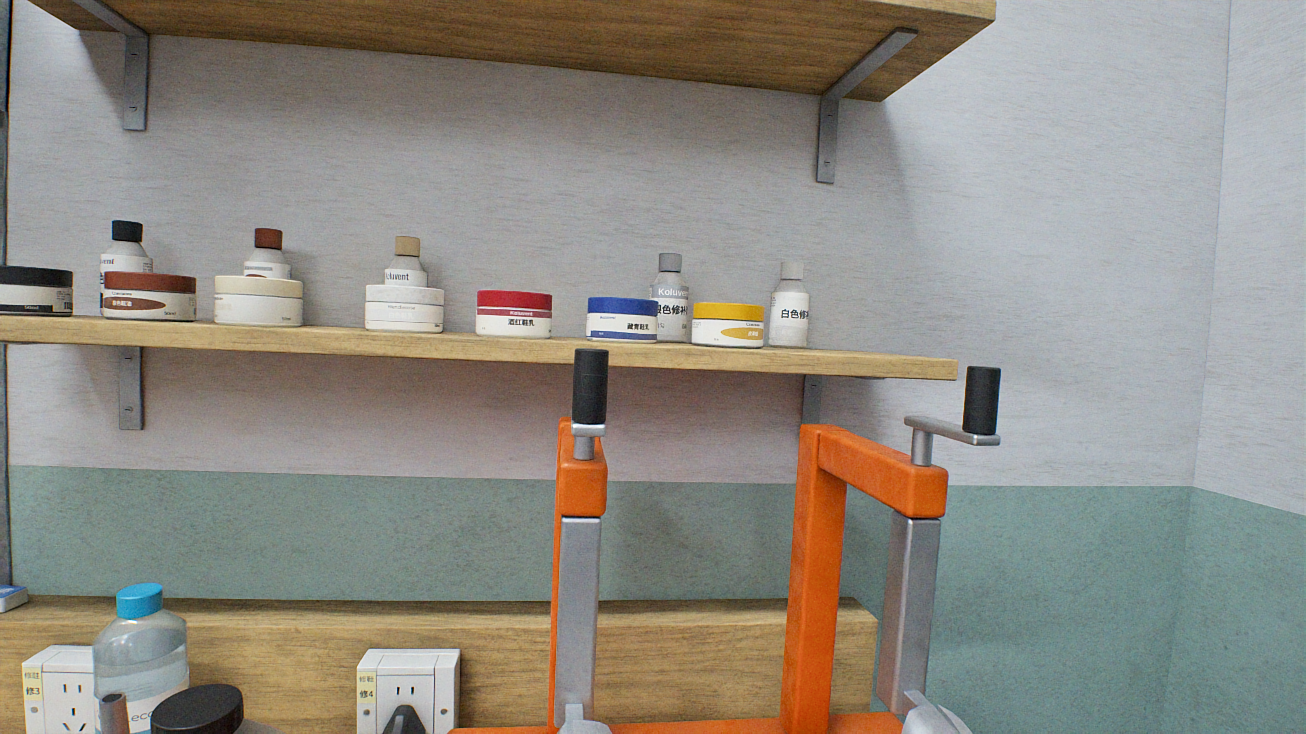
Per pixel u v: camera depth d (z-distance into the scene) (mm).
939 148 676
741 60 578
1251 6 689
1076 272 708
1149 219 717
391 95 599
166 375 587
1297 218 640
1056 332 710
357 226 602
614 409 647
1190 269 729
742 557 675
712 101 640
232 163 583
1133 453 734
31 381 571
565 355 468
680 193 642
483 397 629
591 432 279
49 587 583
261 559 608
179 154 576
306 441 608
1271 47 667
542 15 510
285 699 563
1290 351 644
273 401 602
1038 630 731
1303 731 606
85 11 518
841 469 440
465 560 635
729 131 645
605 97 626
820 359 495
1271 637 645
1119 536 738
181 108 574
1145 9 700
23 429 572
